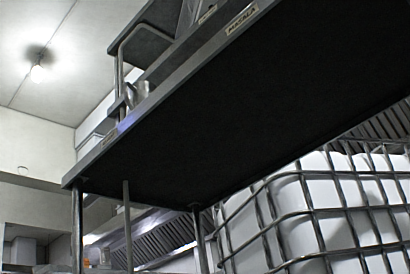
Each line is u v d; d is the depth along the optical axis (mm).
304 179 1818
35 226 6086
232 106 1071
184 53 1327
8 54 3958
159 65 1355
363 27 865
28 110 4860
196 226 1605
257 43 866
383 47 939
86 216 6917
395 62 1002
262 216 1934
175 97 995
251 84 997
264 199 1925
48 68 4272
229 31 806
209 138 1204
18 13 3523
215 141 1226
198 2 1226
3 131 4528
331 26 849
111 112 1548
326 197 1824
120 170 1295
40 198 6406
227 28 814
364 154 2156
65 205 6706
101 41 4071
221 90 1000
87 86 4669
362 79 1051
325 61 958
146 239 6009
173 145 1206
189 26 1354
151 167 1311
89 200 4705
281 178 1843
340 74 1016
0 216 5717
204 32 1254
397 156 2244
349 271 1630
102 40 4061
